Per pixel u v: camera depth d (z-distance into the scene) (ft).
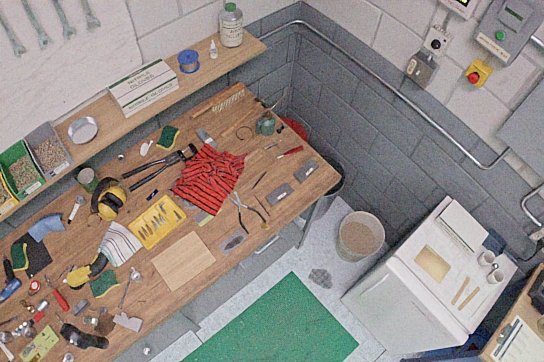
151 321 4.067
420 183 5.698
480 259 4.535
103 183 4.178
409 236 4.970
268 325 6.843
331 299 7.113
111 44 3.595
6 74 2.934
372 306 5.829
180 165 5.043
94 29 3.308
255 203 4.802
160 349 6.048
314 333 6.779
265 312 6.959
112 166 5.017
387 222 7.183
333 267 7.422
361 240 7.231
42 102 3.474
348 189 7.679
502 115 3.731
